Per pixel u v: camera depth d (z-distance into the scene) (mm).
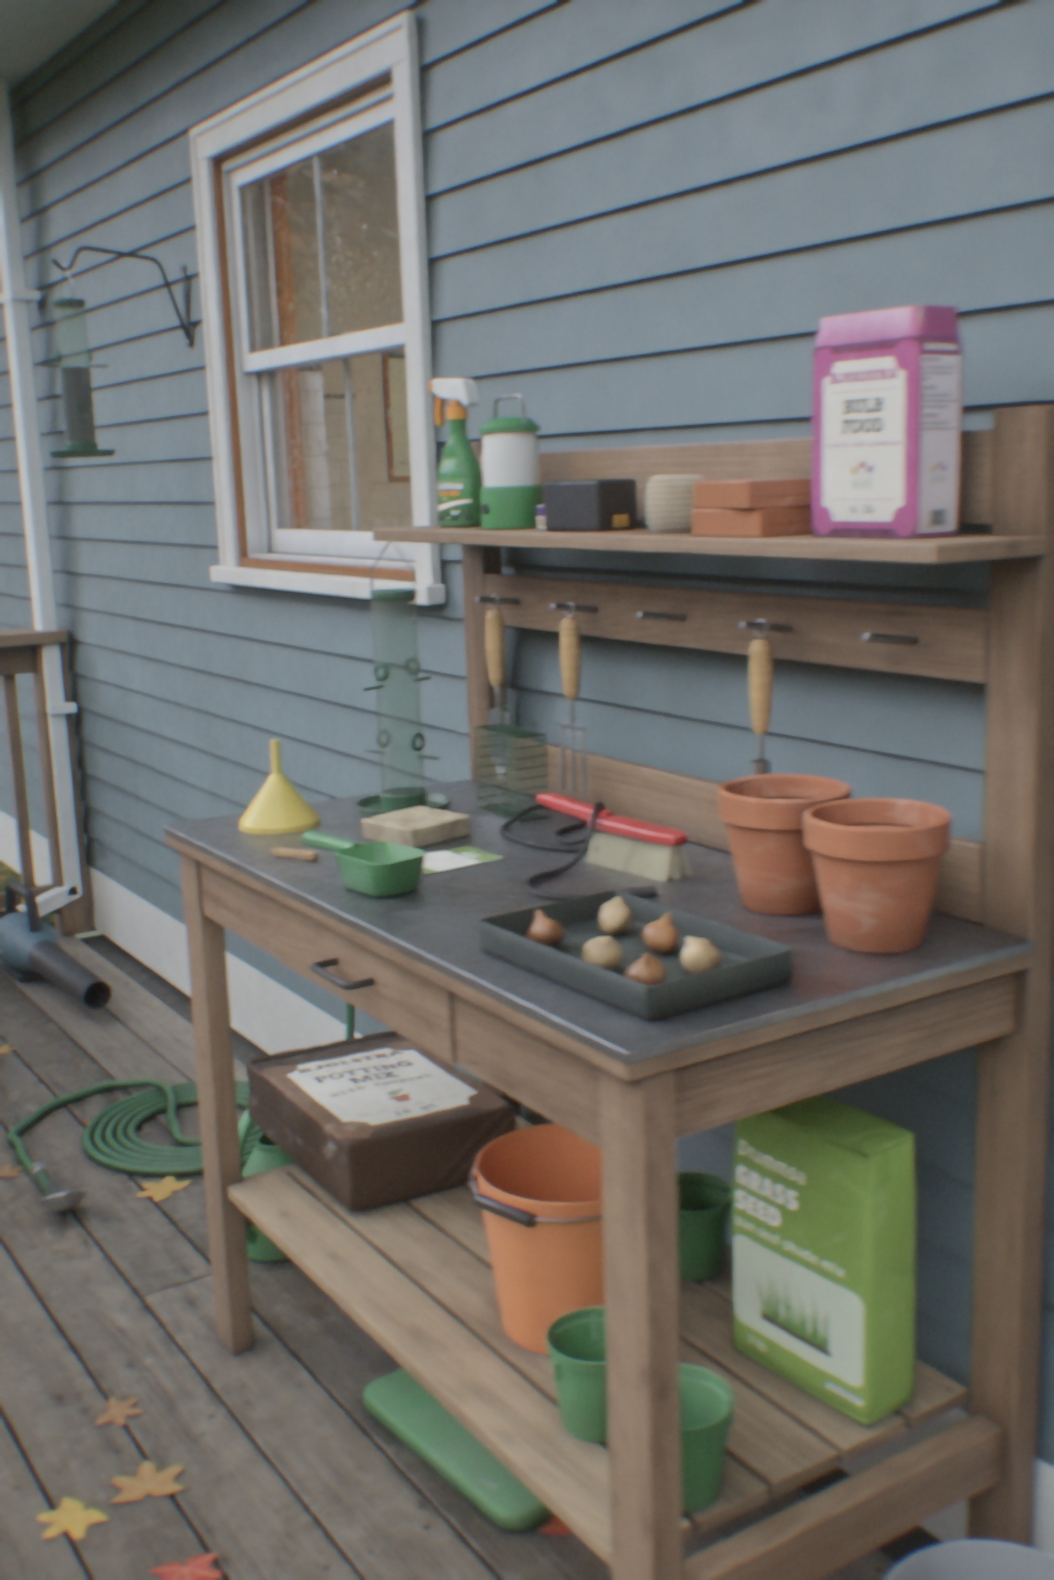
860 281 1856
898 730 1897
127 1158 3201
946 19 1696
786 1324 1863
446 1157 2396
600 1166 2101
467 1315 2050
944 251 1746
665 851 1970
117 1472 2216
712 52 2020
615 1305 1506
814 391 1698
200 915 2360
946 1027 1655
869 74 1805
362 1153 2319
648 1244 1448
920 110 1743
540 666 2555
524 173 2417
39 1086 3651
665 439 2210
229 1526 2094
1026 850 1673
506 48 2411
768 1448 1754
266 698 3545
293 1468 2212
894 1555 2065
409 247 2697
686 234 2109
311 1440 2275
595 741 2449
